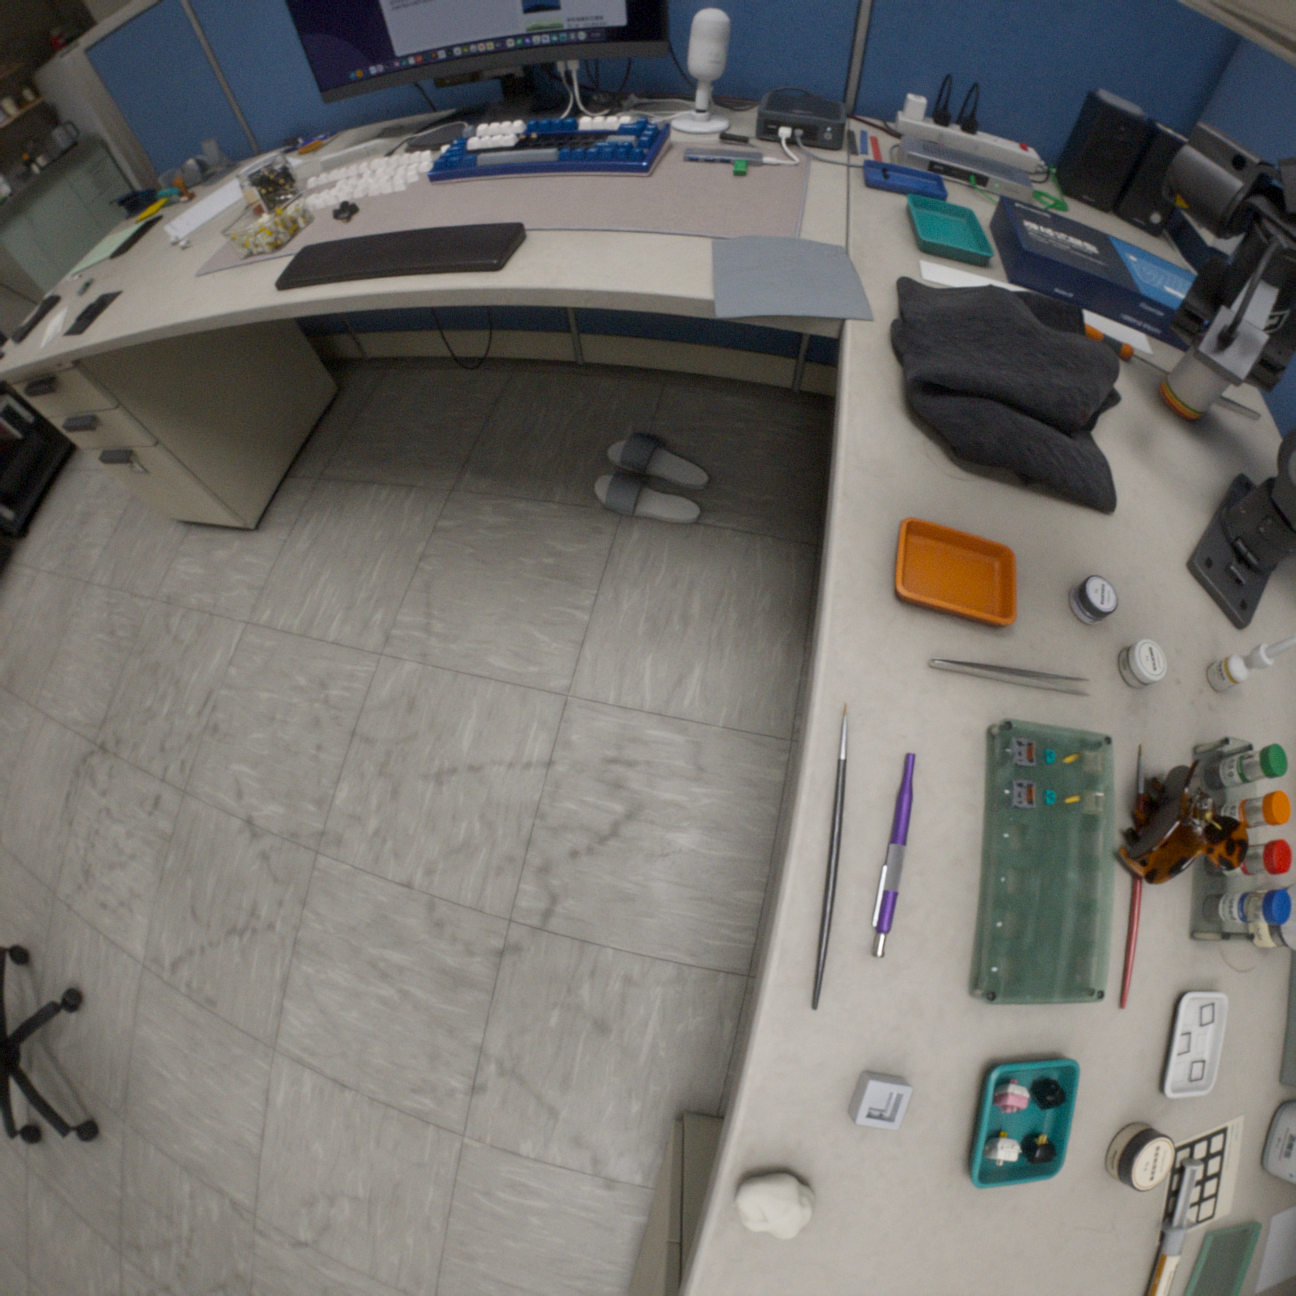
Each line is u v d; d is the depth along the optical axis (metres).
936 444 0.380
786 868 0.281
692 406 1.357
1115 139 0.469
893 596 0.335
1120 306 0.439
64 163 1.729
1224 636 0.323
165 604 1.195
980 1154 0.206
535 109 0.655
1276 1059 0.210
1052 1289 0.175
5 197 1.484
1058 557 0.345
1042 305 0.423
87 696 1.101
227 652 1.138
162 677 1.118
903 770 0.297
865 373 0.407
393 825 1.000
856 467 0.371
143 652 1.145
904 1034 0.246
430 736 1.063
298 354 1.221
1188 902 0.258
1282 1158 0.167
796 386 1.337
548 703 1.085
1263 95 0.305
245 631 1.157
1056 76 0.499
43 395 0.703
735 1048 0.856
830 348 1.199
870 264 0.470
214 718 1.078
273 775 1.032
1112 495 0.351
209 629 1.162
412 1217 0.716
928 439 0.381
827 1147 0.226
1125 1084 0.222
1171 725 0.300
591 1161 0.779
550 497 1.260
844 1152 0.224
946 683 0.314
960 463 0.374
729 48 0.611
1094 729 0.301
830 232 0.493
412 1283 0.655
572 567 1.191
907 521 0.336
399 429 1.364
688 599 1.160
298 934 0.917
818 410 1.352
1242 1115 0.199
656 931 0.933
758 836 0.991
